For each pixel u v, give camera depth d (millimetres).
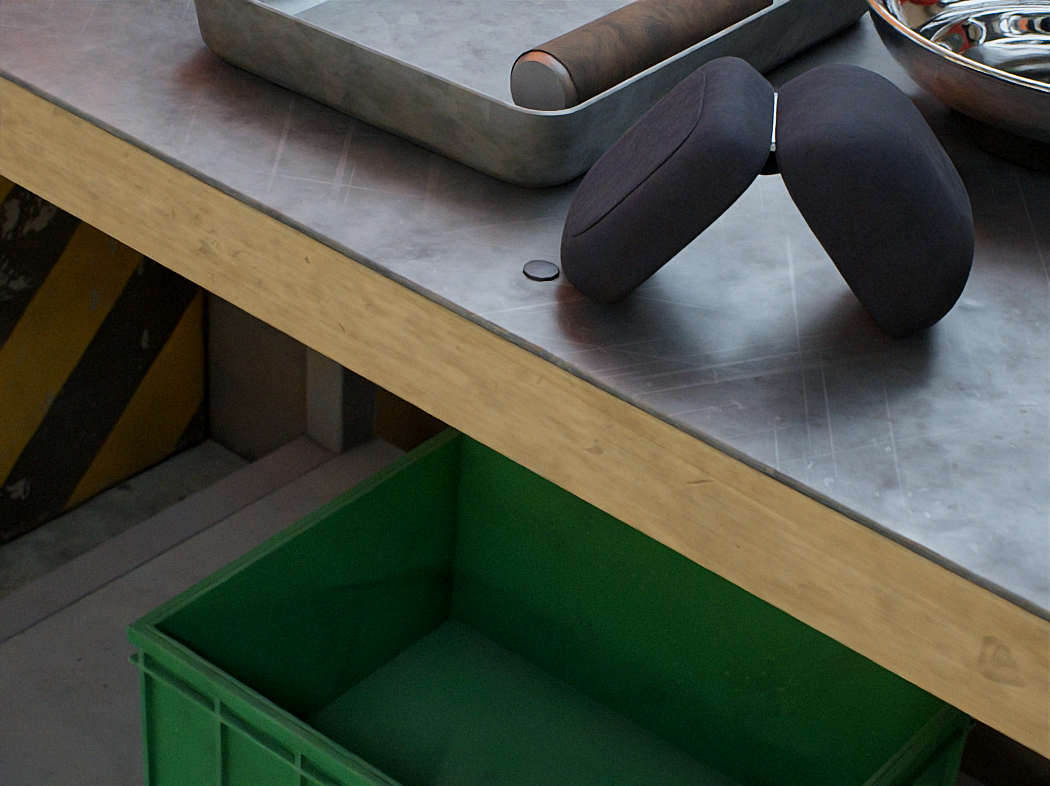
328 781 1208
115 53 691
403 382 606
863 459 532
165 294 1891
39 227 1743
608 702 1477
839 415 547
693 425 539
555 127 614
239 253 633
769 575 541
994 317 592
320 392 1702
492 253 603
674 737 1448
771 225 627
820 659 1333
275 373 1921
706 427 539
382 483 1404
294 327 629
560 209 626
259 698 1225
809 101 560
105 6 721
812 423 543
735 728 1407
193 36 706
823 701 1346
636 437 553
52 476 1878
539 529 1449
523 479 1438
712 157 543
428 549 1484
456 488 1480
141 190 653
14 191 1706
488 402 585
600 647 1458
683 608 1391
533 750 1439
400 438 1840
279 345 1901
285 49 662
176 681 1267
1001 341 582
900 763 1216
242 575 1322
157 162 642
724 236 620
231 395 1979
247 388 1958
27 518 1877
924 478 527
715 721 1416
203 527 1627
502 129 619
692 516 551
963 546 505
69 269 1789
